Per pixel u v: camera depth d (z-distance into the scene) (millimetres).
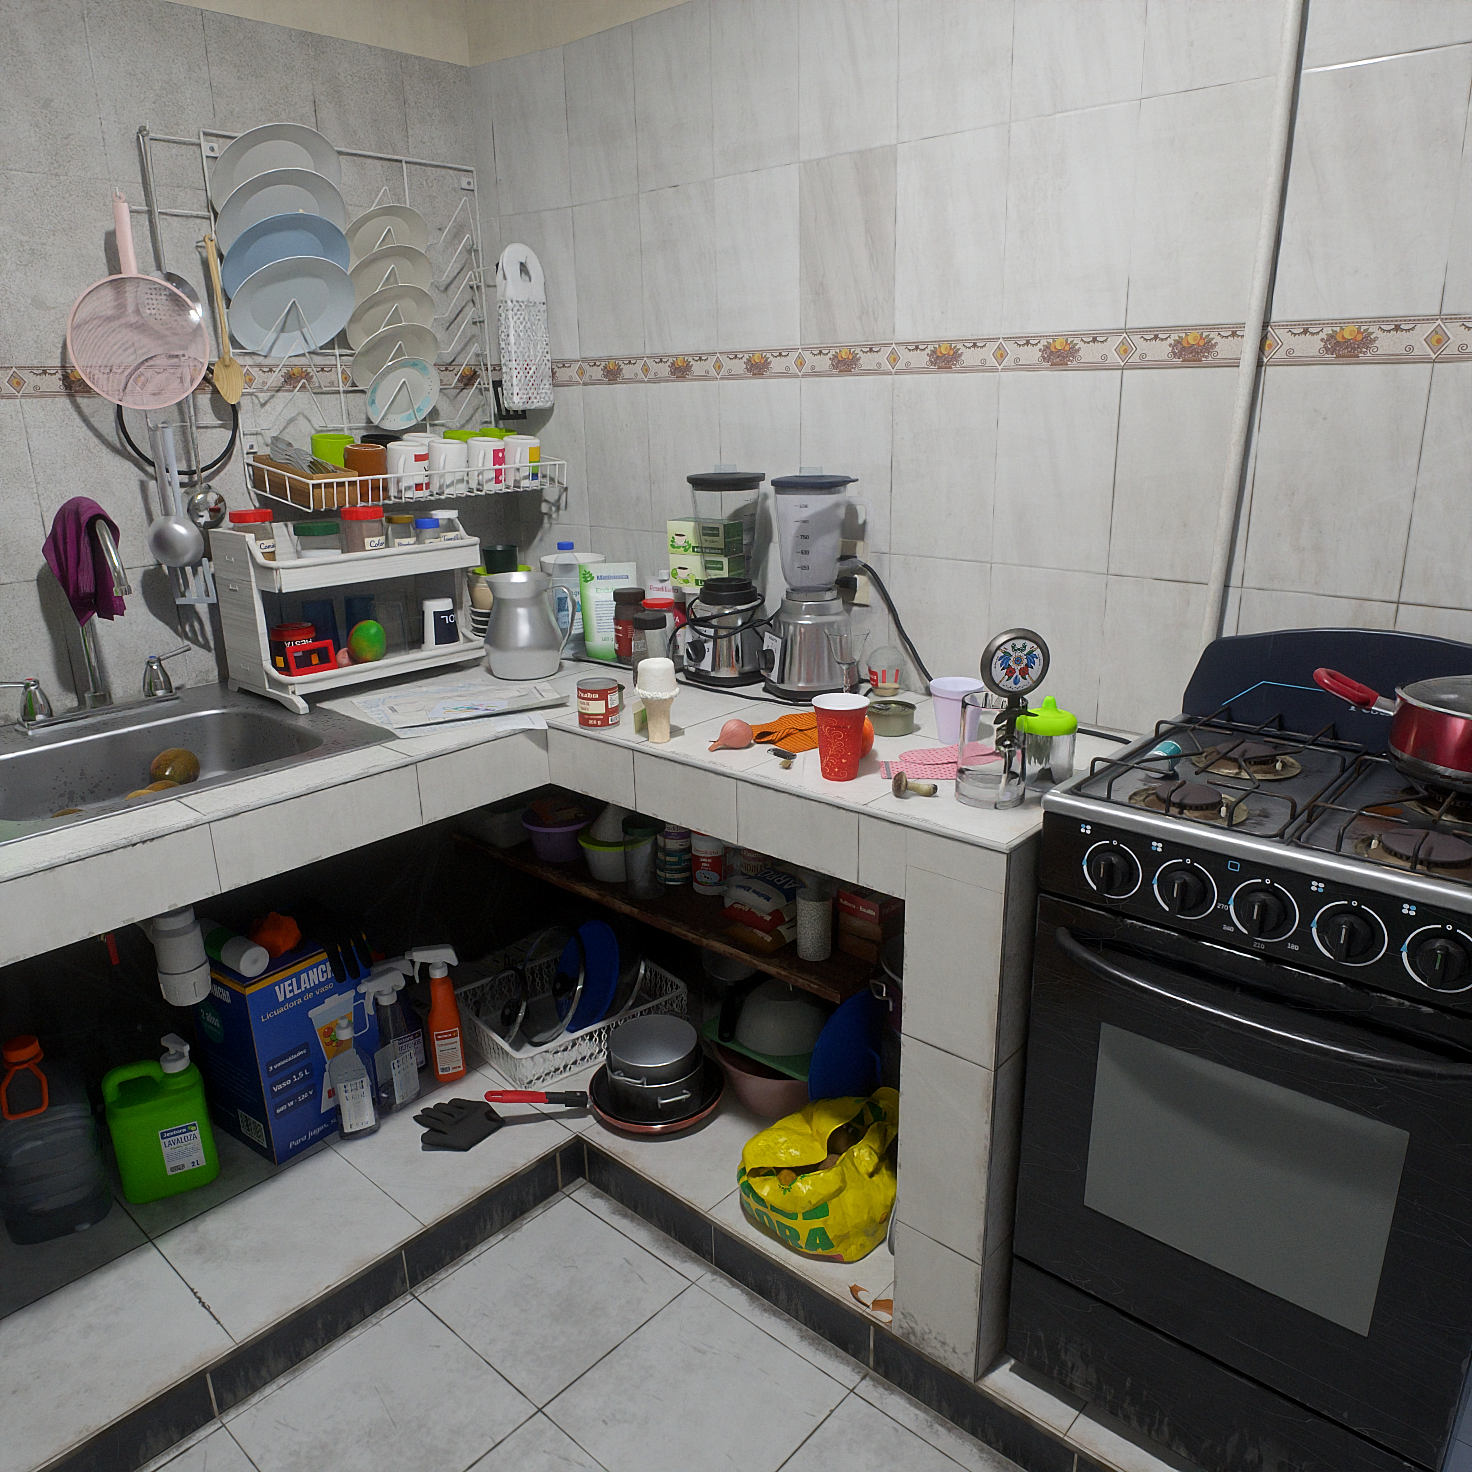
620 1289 1841
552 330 2364
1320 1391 1225
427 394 2294
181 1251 1803
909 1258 1560
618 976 2475
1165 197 1496
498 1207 1963
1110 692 1722
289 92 2035
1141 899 1235
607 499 2391
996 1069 1385
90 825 1418
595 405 2347
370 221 2110
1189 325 1515
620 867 2405
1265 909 1127
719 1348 1720
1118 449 1623
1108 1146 1430
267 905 2310
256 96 1993
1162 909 1221
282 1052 1977
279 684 1933
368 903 2494
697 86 1974
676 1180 1955
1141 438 1597
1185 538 1589
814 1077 1976
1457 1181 1074
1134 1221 1356
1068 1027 1340
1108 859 1230
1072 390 1649
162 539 1883
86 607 1804
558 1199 2054
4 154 1725
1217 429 1523
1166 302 1528
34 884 1295
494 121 2300
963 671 1893
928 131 1702
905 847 1392
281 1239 1828
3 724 1878
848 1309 1677
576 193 2238
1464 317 1302
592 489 2416
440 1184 1955
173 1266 1771
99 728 1837
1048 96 1568
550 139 2240
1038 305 1652
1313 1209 1310
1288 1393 1253
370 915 2504
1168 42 1446
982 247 1689
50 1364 1584
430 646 2147
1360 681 1421
